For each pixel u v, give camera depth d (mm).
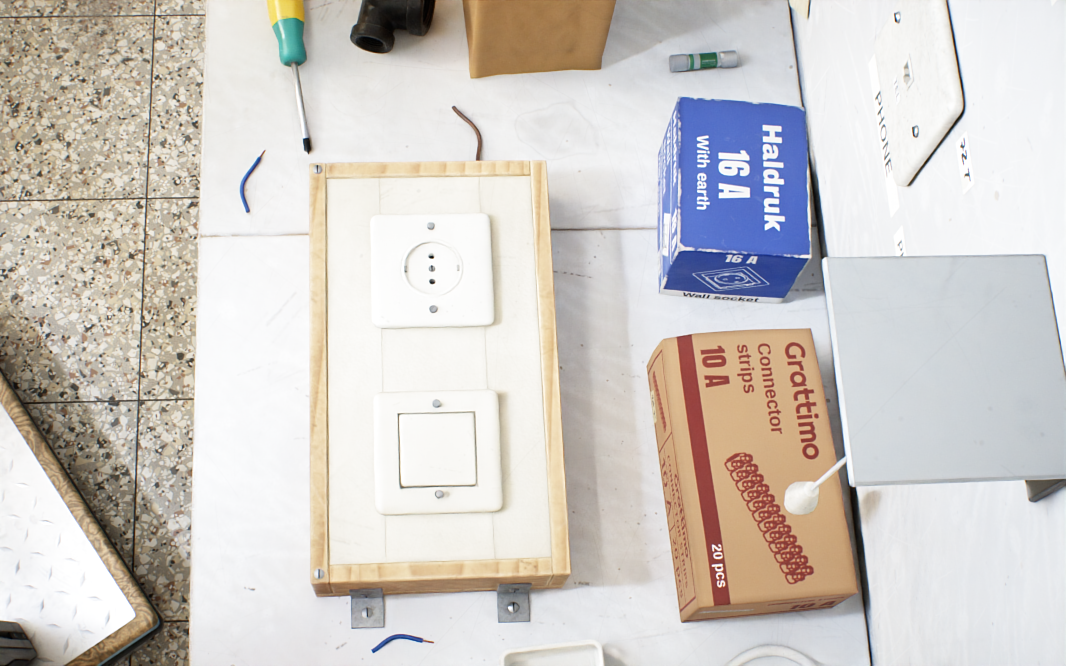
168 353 1958
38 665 1646
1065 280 541
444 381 974
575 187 1091
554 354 984
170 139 2062
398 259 991
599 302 1062
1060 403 537
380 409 956
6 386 1752
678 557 981
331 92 1102
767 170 1008
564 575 940
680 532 968
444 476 942
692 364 983
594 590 993
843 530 953
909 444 527
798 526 951
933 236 676
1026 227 574
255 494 996
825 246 1085
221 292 1042
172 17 2127
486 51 1083
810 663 980
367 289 991
